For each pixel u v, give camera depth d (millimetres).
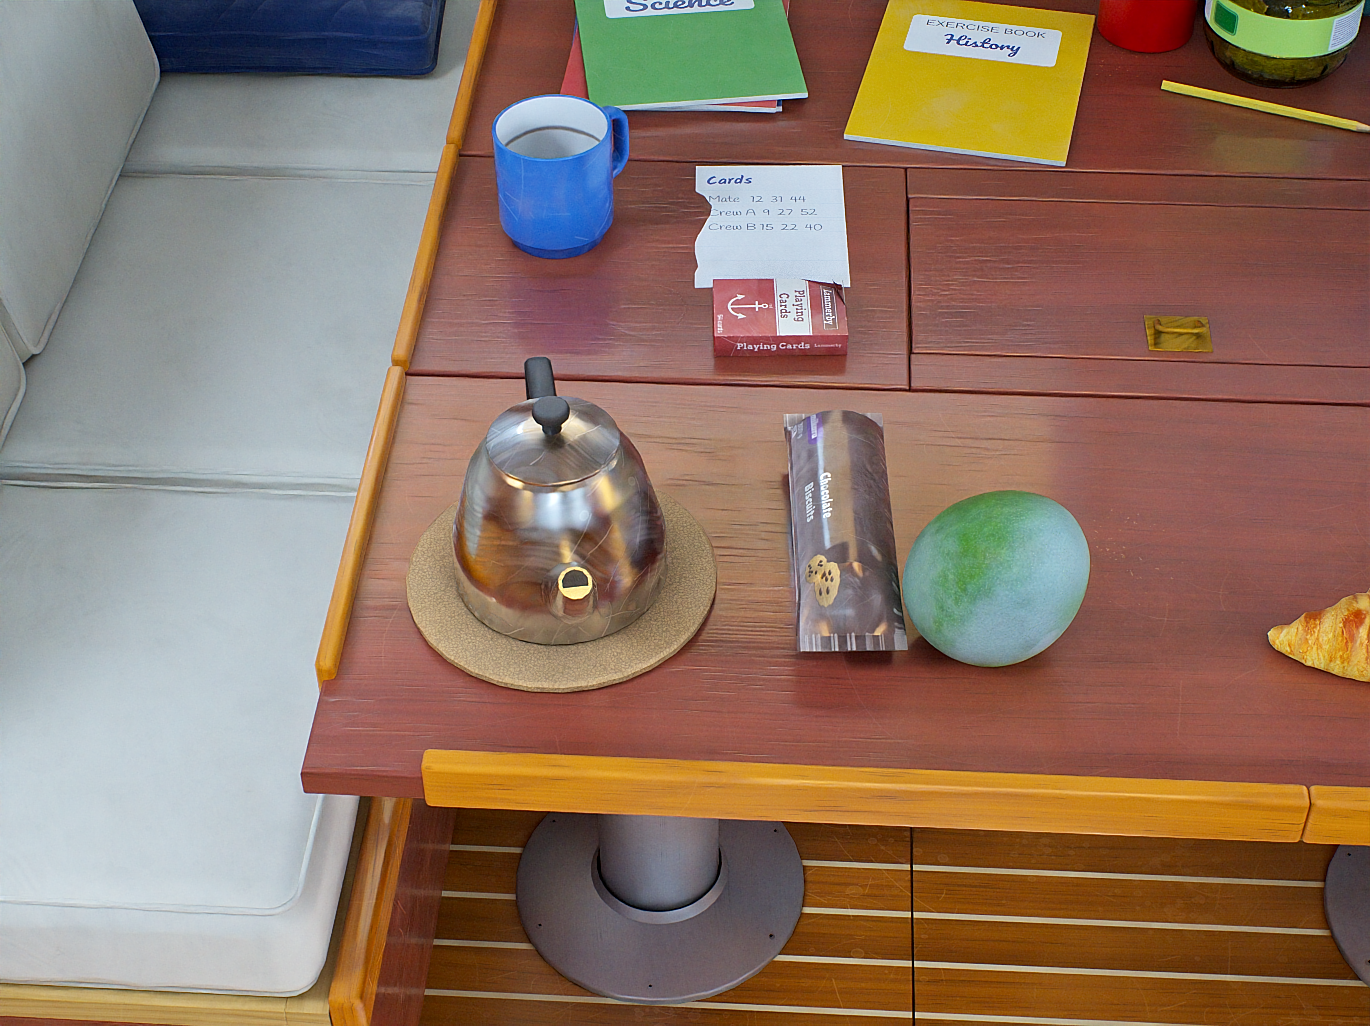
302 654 1719
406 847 1814
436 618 1349
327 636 1333
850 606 1308
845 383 1517
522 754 1265
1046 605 1252
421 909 1899
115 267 2082
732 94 1753
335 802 1642
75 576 1784
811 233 1642
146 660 1714
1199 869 2112
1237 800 1235
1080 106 1762
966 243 1631
